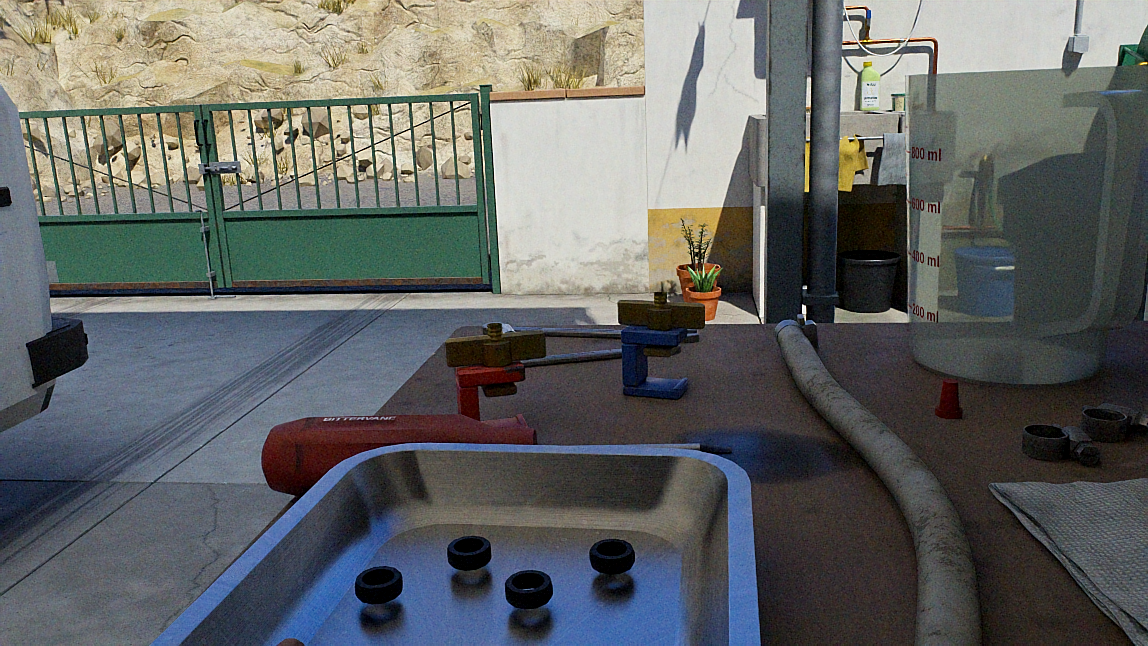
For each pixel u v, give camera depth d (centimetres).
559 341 56.4
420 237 469.3
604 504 31.2
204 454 268.9
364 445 34.4
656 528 30.3
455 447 32.5
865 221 434.2
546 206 451.4
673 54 426.7
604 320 405.9
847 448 38.2
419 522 31.4
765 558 29.6
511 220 455.3
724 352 52.6
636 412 43.5
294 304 463.9
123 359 374.8
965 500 33.1
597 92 433.9
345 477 30.6
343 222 472.4
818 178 200.9
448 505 31.9
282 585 25.6
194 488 245.2
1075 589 27.1
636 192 444.3
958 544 26.9
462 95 447.6
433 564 28.7
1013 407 42.1
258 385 332.7
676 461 31.0
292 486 35.0
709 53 424.6
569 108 438.5
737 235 443.2
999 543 30.0
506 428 35.1
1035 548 29.6
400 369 345.1
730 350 53.0
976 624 23.4
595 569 27.3
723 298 438.3
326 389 324.8
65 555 211.1
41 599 192.5
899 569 28.6
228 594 23.4
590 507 31.2
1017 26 405.9
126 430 291.7
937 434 39.3
